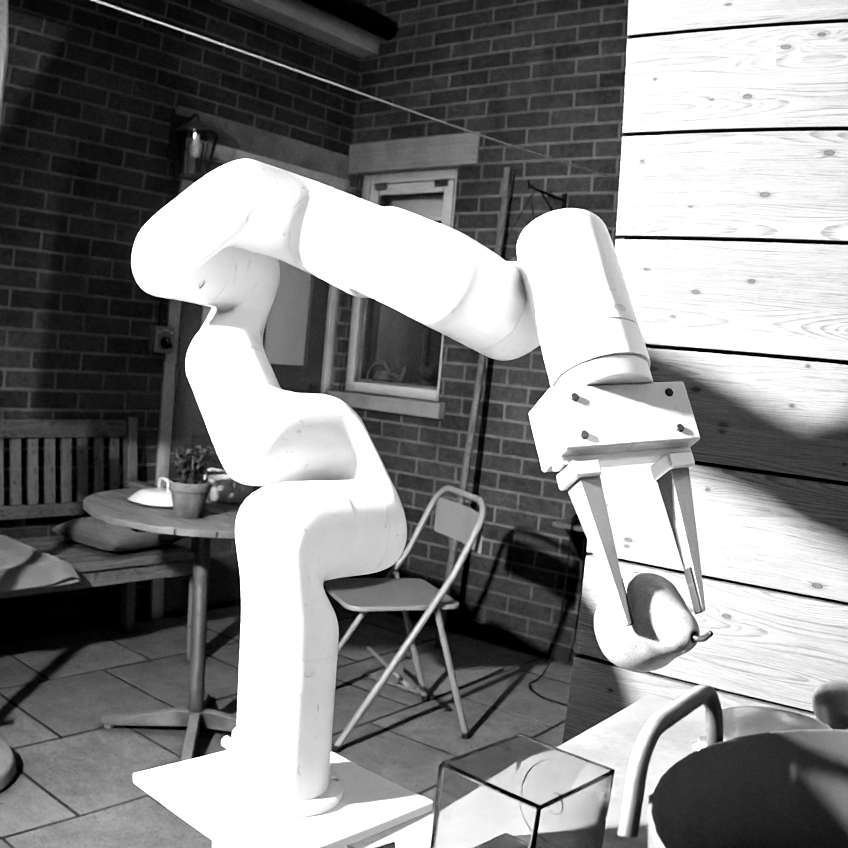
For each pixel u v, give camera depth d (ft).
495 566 13.350
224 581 13.986
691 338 3.256
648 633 1.994
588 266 2.210
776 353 3.061
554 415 2.083
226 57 12.819
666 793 1.356
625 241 3.414
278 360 14.461
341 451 3.097
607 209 12.226
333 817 2.794
